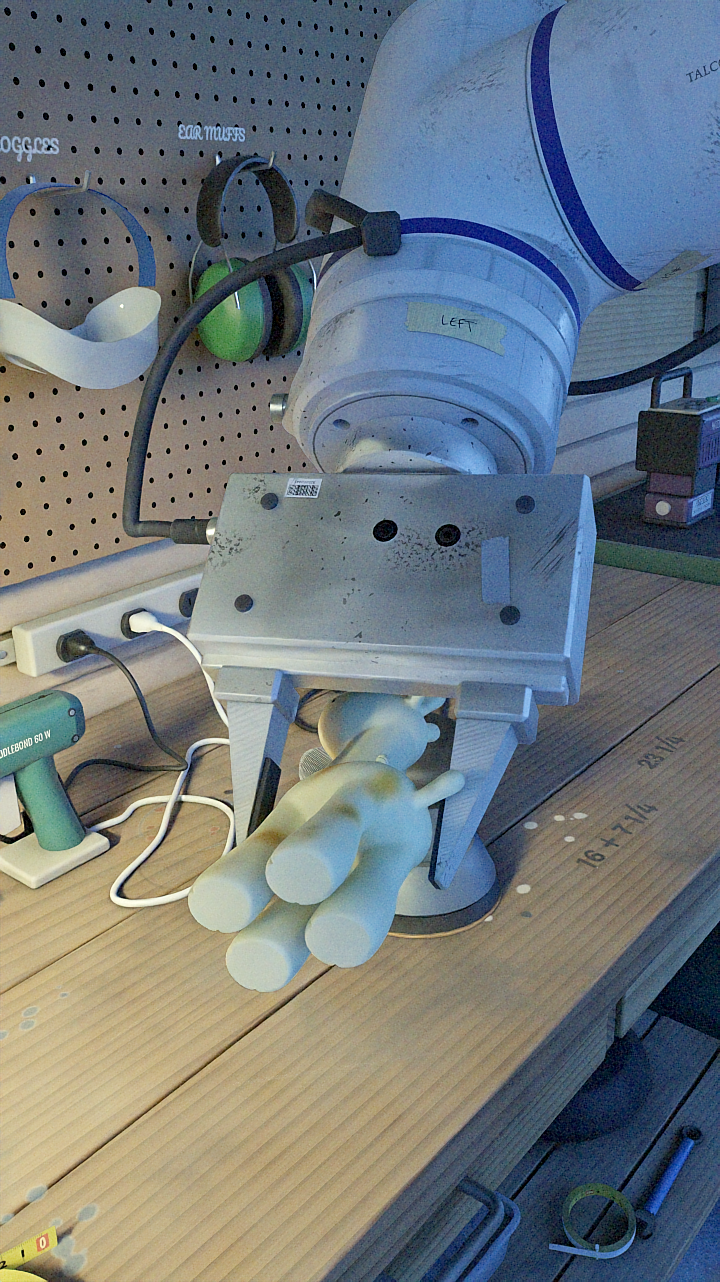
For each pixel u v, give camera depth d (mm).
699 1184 1356
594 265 377
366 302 364
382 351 350
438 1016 689
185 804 954
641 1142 1420
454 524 348
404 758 388
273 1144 597
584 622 352
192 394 1123
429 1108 618
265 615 352
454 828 316
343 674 348
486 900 788
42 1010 706
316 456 394
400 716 392
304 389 372
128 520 405
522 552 337
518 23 407
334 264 385
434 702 413
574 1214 1321
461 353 348
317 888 272
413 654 334
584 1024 715
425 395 350
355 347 357
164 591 1136
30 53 911
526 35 370
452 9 414
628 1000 905
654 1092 1501
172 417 1108
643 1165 1386
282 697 352
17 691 1064
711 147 331
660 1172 1375
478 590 335
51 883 844
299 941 290
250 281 384
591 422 1860
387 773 310
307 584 353
